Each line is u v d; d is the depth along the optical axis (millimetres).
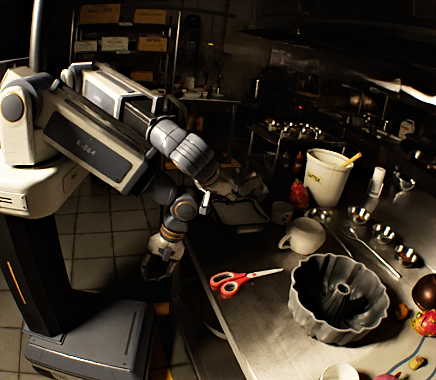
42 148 522
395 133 3203
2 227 709
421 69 2671
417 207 1239
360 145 2951
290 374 475
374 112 3521
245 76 6265
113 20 2622
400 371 409
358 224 1032
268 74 6185
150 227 2275
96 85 694
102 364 930
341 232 975
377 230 970
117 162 562
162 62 5585
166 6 4979
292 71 5318
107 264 1827
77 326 1070
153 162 632
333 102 3999
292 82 5370
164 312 1534
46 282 893
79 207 2404
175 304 1335
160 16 2770
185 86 3876
